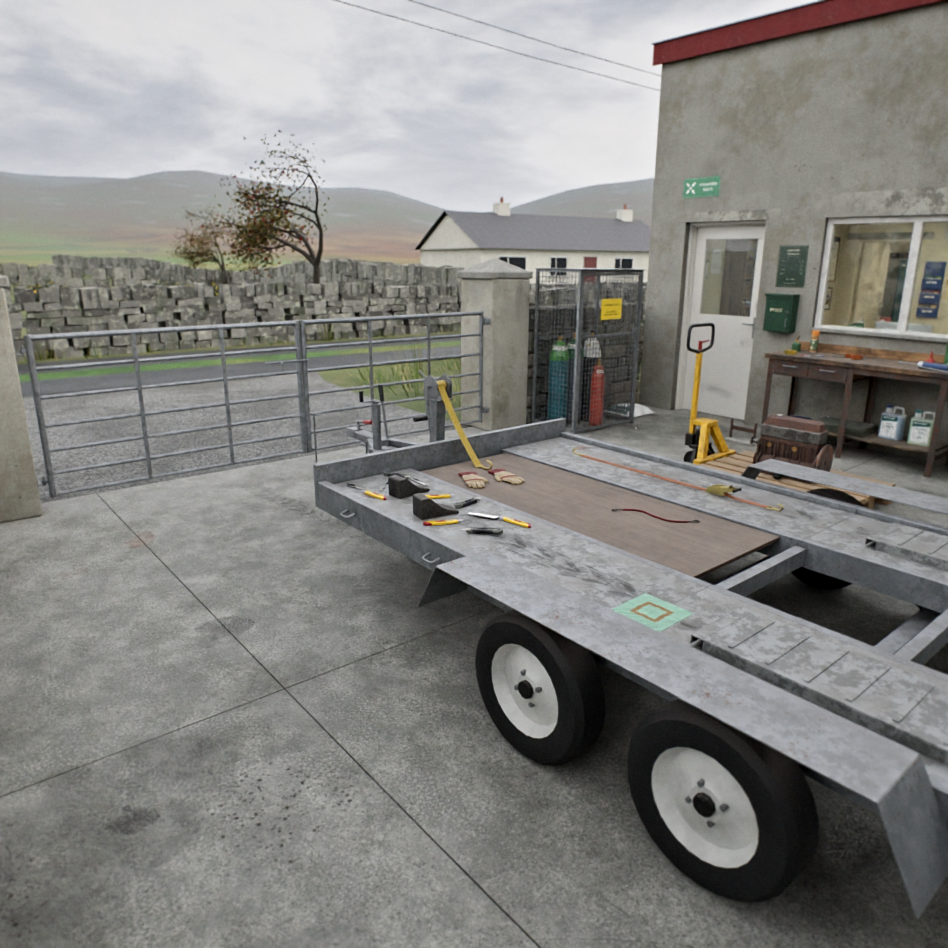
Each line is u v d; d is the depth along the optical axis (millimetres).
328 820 2183
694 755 1932
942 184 5830
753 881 1782
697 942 1789
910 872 1452
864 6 5969
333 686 2880
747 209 7180
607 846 2093
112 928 1808
